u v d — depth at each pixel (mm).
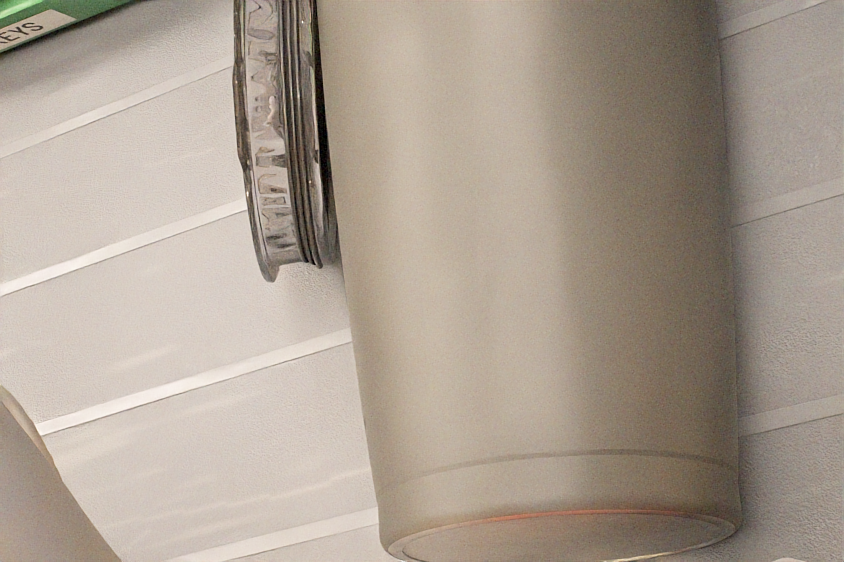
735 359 300
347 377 382
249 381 398
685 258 285
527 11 289
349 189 306
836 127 339
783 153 343
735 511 283
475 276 278
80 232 449
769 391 325
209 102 441
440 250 282
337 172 314
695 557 321
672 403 275
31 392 436
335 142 315
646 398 272
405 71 295
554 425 268
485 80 287
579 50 288
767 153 345
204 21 454
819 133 340
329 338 389
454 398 275
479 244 279
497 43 288
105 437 416
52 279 448
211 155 433
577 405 269
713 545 320
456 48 290
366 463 370
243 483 387
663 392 274
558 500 265
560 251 276
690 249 287
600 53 289
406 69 295
